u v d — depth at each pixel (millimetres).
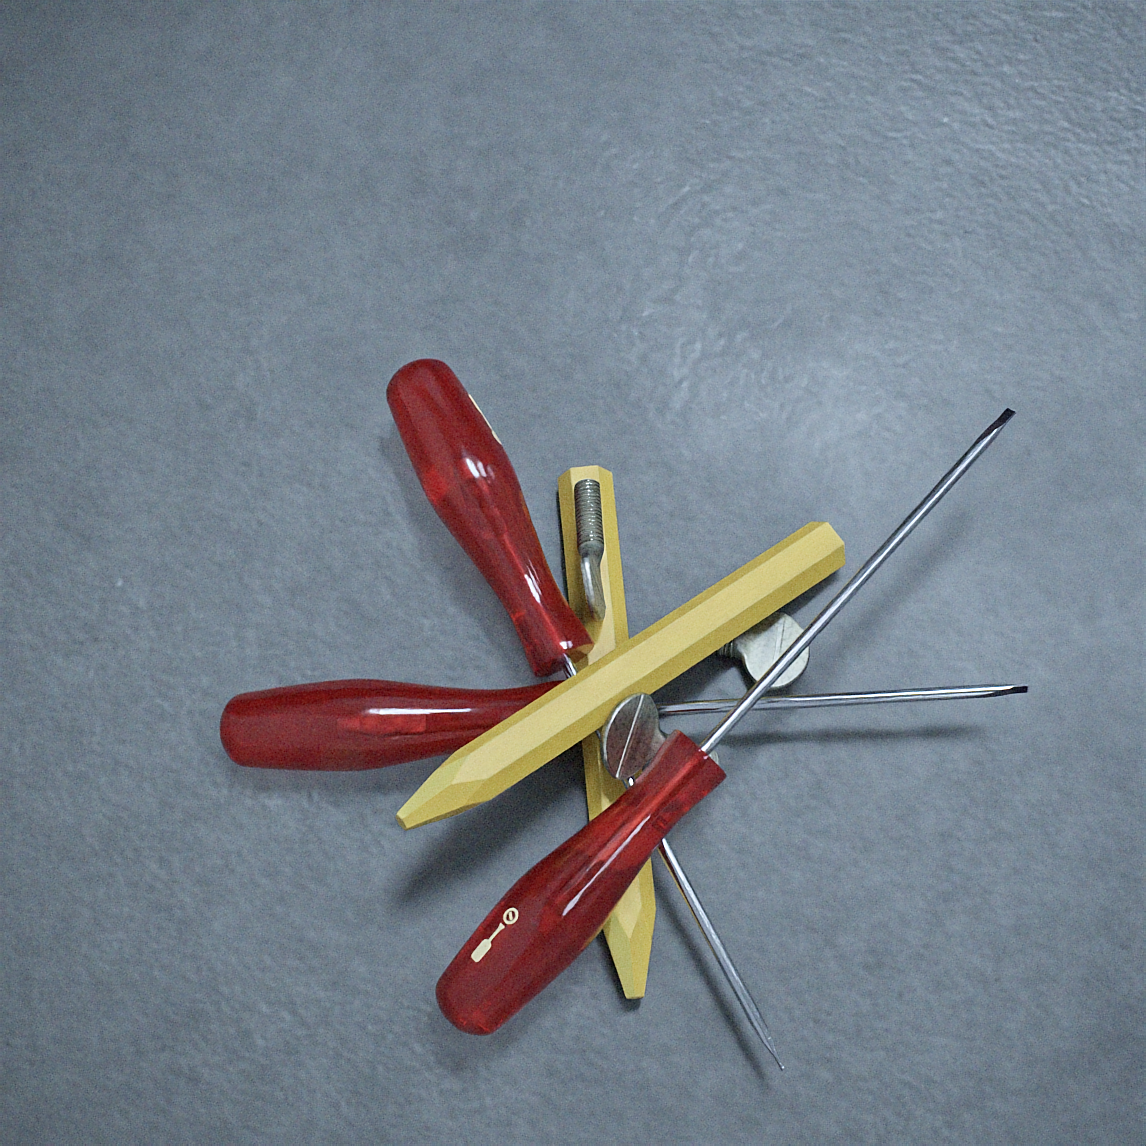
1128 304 519
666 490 509
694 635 476
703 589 502
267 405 520
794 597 490
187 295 530
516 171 536
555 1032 473
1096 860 479
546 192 534
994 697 491
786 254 526
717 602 480
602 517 496
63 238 536
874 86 540
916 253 525
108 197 539
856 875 480
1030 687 492
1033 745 488
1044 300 520
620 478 511
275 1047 474
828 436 512
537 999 475
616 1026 473
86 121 546
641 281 526
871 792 486
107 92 548
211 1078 472
